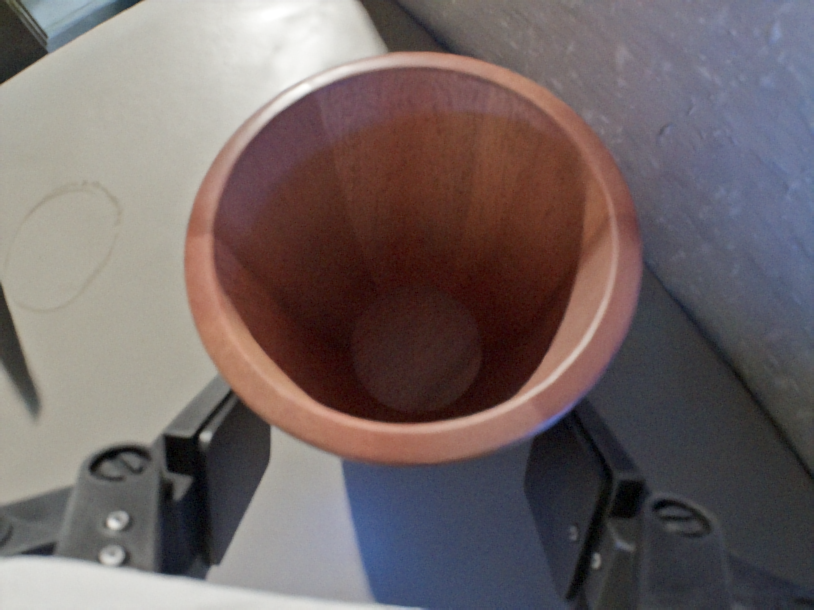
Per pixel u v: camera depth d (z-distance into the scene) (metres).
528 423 0.066
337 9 0.239
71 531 0.052
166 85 0.226
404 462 0.066
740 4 0.096
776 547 0.143
